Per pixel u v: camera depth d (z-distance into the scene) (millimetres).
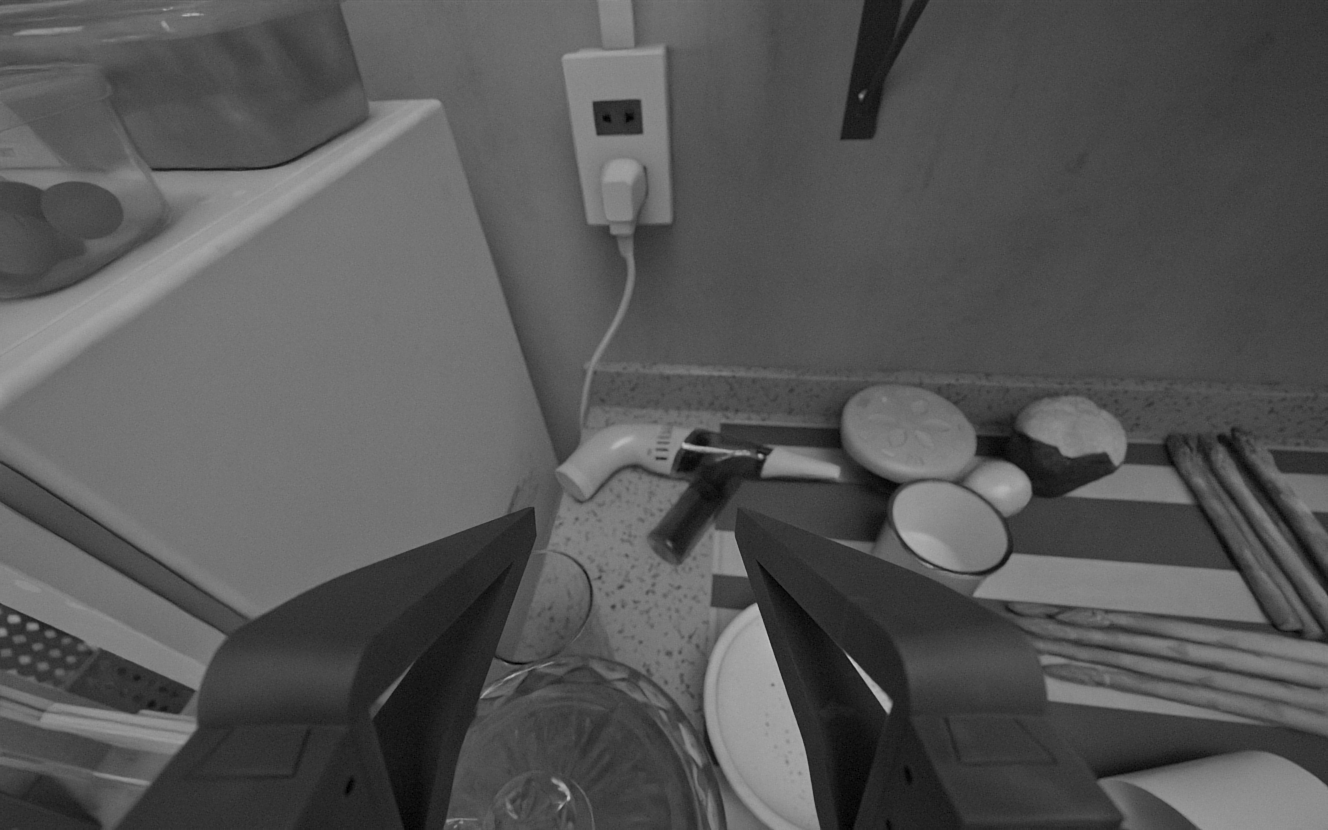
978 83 359
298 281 253
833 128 391
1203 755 339
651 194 404
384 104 366
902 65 357
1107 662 374
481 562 104
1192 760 338
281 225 243
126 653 216
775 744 352
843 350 537
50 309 182
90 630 195
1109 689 370
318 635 68
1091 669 369
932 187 412
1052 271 447
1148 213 404
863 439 464
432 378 373
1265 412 499
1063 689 372
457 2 365
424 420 365
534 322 564
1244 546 426
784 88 376
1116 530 458
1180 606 408
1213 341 474
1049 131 374
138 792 1070
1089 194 400
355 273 292
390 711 95
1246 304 446
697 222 458
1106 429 431
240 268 223
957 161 396
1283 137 358
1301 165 368
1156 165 380
